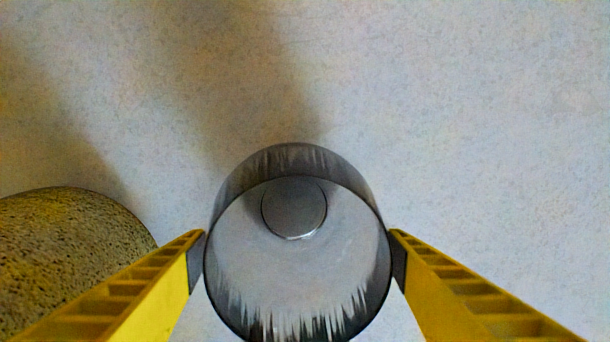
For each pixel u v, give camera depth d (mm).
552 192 230
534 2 212
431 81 217
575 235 235
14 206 171
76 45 208
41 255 147
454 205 230
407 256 125
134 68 211
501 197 230
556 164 228
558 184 230
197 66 212
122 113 215
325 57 213
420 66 216
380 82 216
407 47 214
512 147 225
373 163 224
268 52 212
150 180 221
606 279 241
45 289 137
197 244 136
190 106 215
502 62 217
